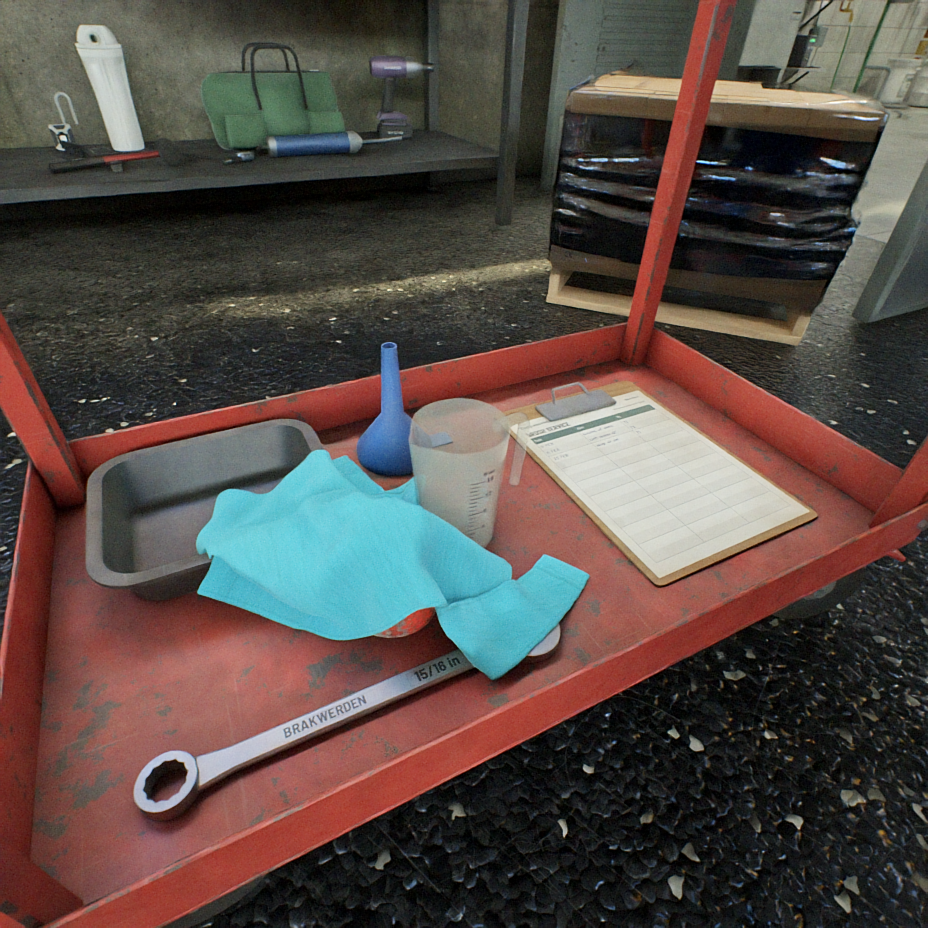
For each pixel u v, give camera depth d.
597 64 2.168
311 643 0.472
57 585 0.512
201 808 0.373
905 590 0.739
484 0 2.144
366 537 0.431
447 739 0.356
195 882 0.314
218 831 0.362
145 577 0.453
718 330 1.344
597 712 0.598
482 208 2.172
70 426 0.978
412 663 0.460
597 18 2.071
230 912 0.457
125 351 1.195
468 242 1.838
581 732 0.580
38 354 1.175
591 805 0.526
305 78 1.825
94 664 0.452
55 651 0.460
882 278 1.327
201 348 1.215
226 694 0.435
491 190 2.404
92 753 0.398
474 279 1.579
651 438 0.713
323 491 0.544
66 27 1.692
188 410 1.026
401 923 0.454
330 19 1.966
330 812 0.340
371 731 0.416
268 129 1.788
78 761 0.394
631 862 0.492
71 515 0.583
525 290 1.525
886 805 0.533
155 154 1.587
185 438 0.637
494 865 0.487
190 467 0.601
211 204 2.115
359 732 0.415
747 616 0.486
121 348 1.206
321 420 0.705
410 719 0.423
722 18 0.608
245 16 1.860
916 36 5.835
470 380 0.776
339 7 1.958
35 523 0.516
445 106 2.296
